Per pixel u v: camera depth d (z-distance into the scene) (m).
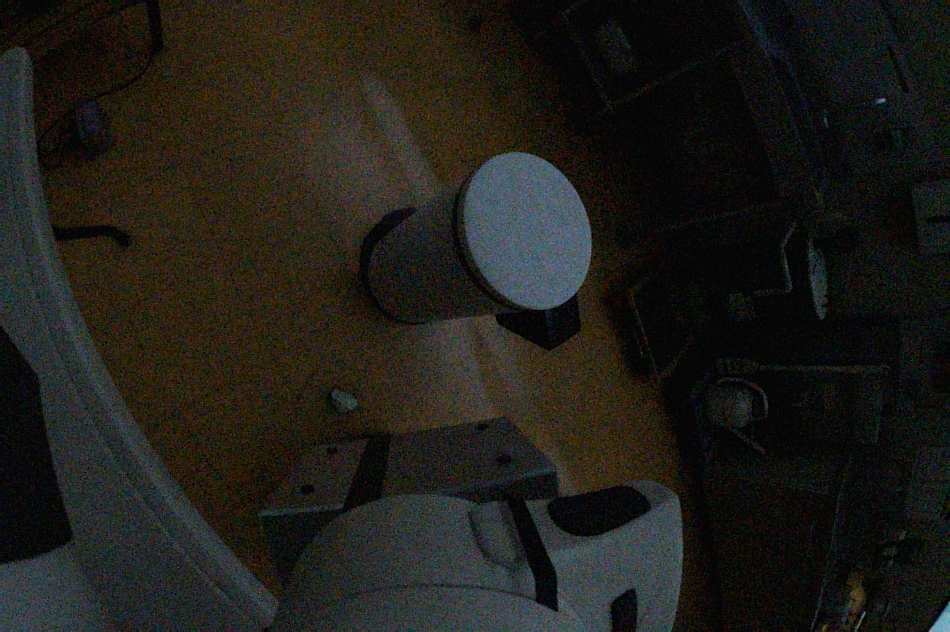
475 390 1.324
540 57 1.551
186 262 0.868
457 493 0.141
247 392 0.949
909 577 1.357
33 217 0.212
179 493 0.312
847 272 1.407
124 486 0.262
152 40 0.705
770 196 1.151
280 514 0.130
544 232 0.710
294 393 1.018
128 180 0.768
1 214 0.185
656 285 1.665
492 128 1.395
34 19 0.329
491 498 0.143
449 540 0.087
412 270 0.847
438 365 1.255
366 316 1.136
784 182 1.055
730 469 1.827
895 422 1.396
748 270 1.474
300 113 1.026
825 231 1.421
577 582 0.086
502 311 0.771
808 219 1.284
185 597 0.278
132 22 0.691
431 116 1.260
